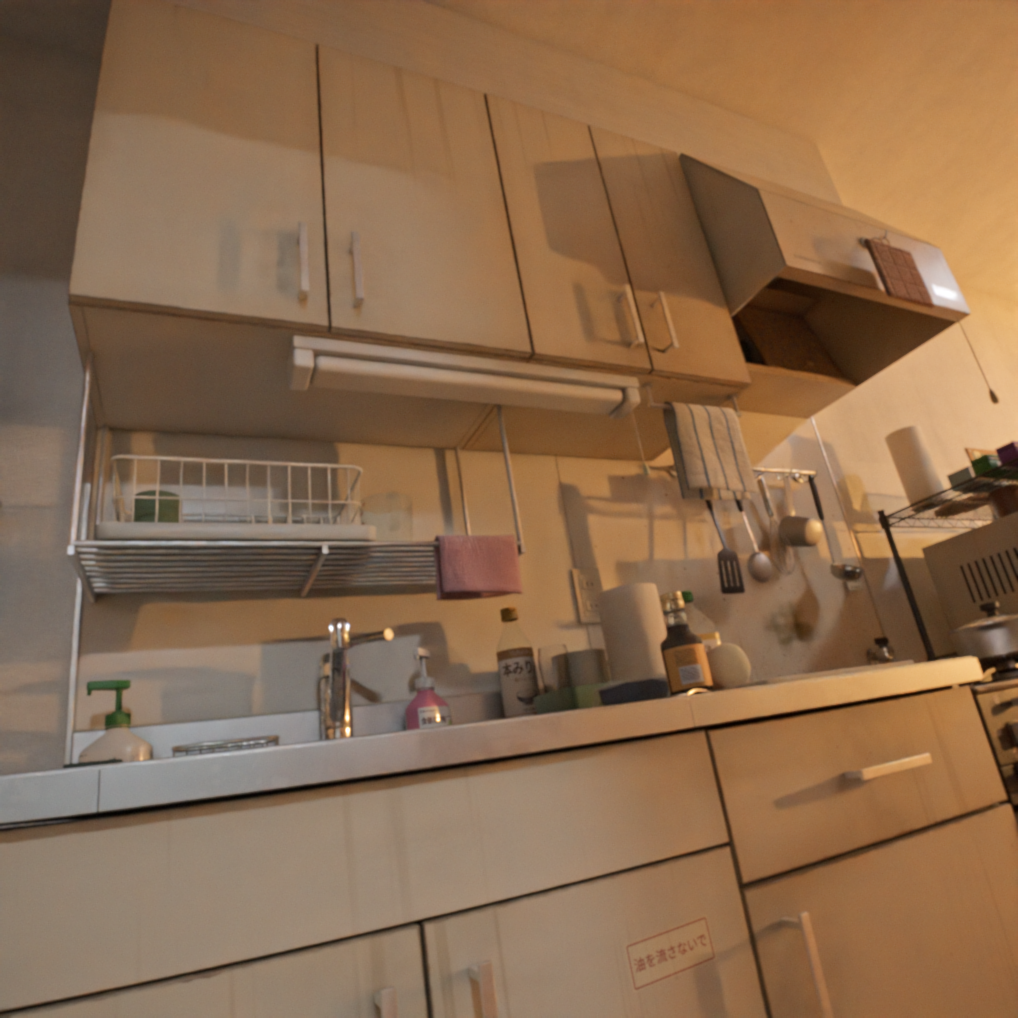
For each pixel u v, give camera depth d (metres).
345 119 1.170
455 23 1.466
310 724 1.092
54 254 1.238
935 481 1.813
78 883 0.470
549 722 0.642
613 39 1.597
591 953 0.596
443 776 0.605
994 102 1.913
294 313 0.975
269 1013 0.486
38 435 1.108
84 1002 0.446
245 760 0.525
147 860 0.492
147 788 0.491
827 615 1.699
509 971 0.564
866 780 0.804
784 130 1.921
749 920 0.672
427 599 1.277
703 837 0.686
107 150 0.951
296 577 1.119
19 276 1.195
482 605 1.319
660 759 0.700
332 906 0.530
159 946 0.475
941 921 0.769
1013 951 0.796
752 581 1.637
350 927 0.529
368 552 1.045
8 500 1.053
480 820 0.603
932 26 1.663
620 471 1.598
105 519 1.099
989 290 2.852
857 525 1.892
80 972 0.451
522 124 1.370
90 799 0.474
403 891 0.555
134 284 0.890
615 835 0.649
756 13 1.580
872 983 0.700
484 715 1.217
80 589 1.044
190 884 0.497
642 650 1.149
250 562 1.017
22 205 1.248
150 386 1.057
